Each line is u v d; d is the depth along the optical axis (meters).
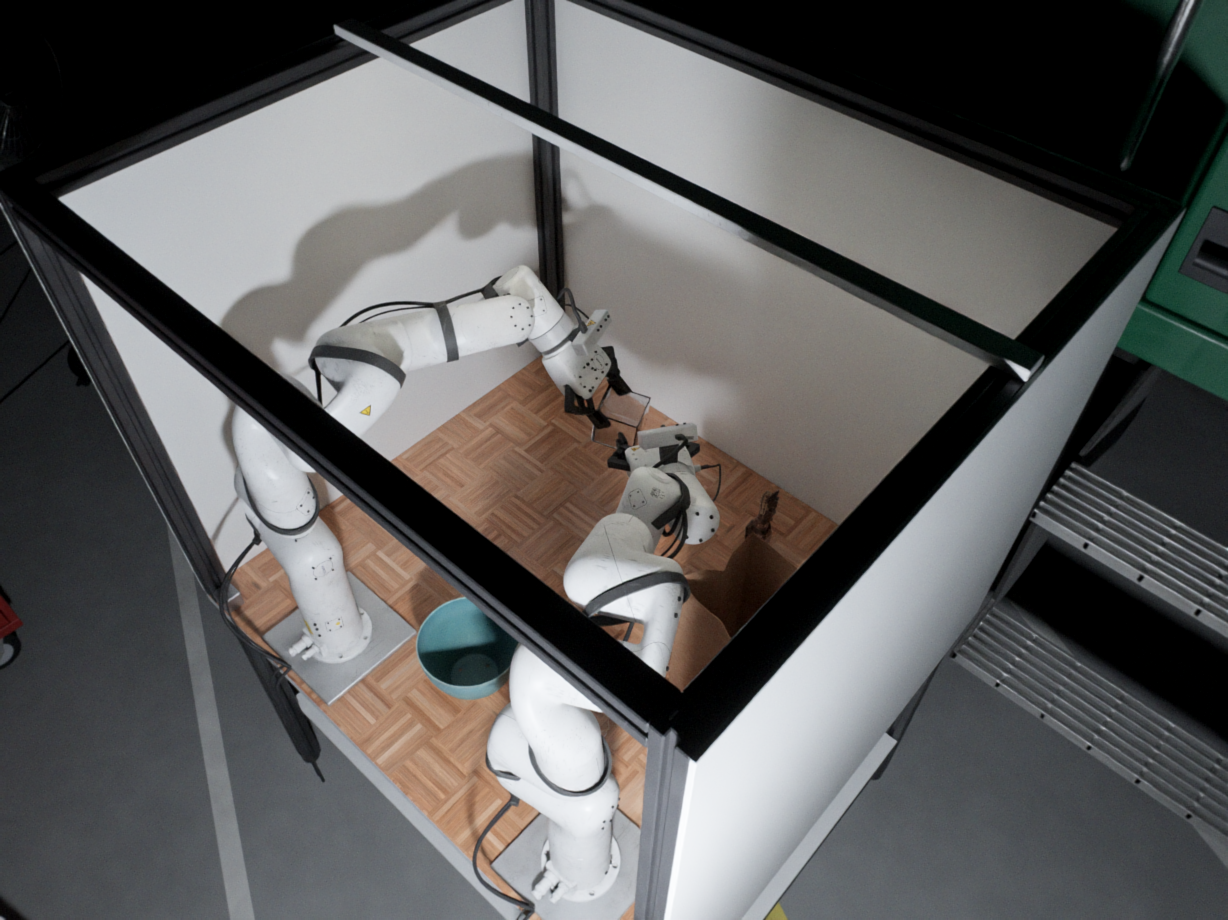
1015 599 2.764
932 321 1.019
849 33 2.604
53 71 2.795
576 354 1.584
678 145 1.726
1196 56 1.324
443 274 1.939
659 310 2.024
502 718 1.254
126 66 4.430
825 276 1.082
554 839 1.383
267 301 1.641
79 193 1.304
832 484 1.958
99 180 1.316
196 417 1.652
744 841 1.092
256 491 1.441
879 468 1.839
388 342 1.415
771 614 0.794
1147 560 1.749
